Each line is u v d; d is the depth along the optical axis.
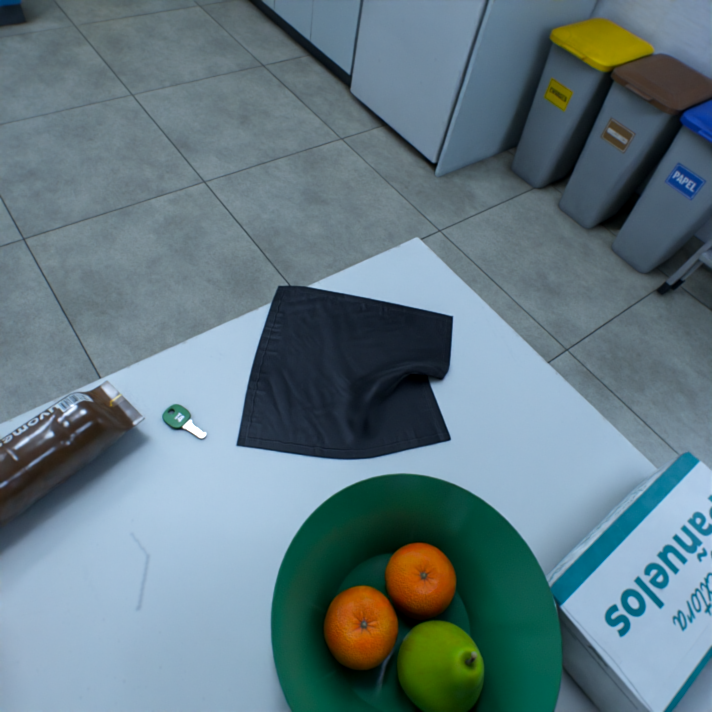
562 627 0.457
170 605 0.471
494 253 1.898
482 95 1.902
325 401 0.609
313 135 2.158
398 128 2.157
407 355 0.662
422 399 0.628
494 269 1.850
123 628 0.456
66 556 0.482
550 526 0.561
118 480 0.527
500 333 0.705
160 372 0.603
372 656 0.429
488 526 0.486
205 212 1.819
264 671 0.452
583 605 0.450
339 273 0.728
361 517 0.492
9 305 1.498
